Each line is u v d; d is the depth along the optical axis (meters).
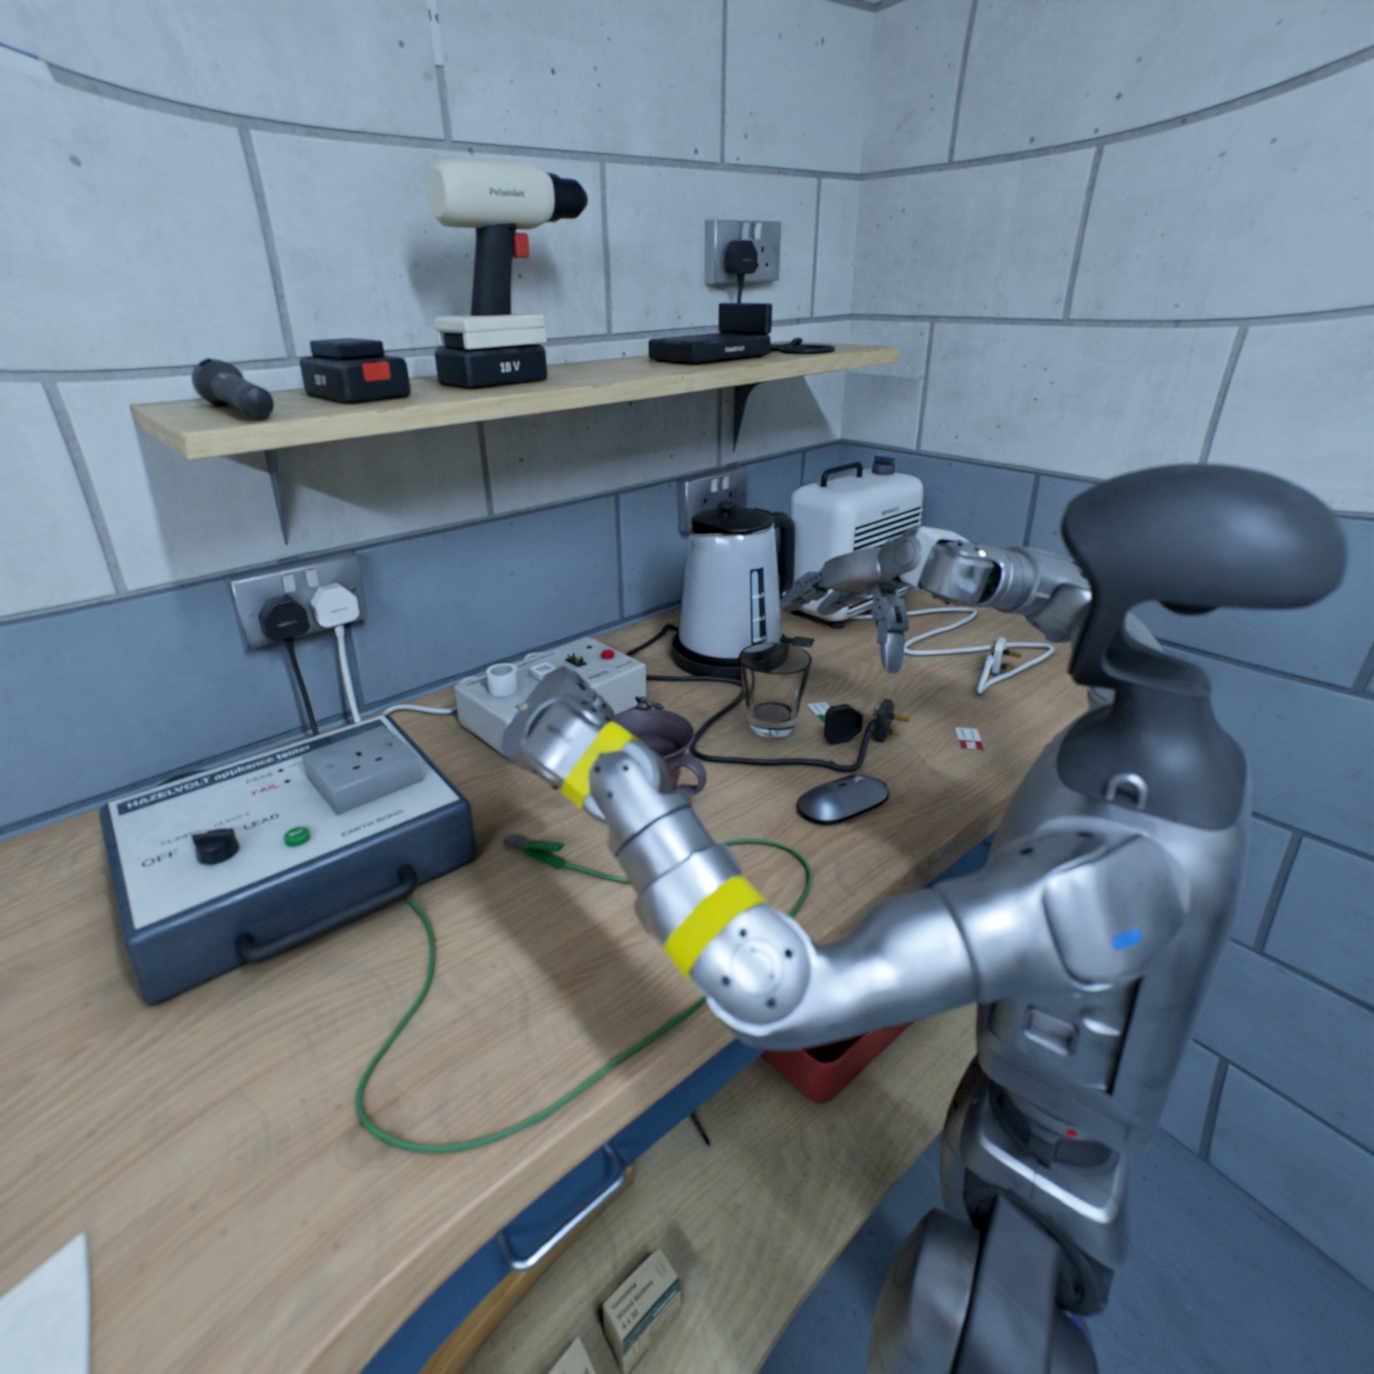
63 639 0.856
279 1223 0.512
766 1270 1.097
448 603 1.136
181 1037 0.632
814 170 1.338
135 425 0.836
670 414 1.294
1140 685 0.512
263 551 0.957
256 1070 0.603
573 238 1.094
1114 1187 0.656
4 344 0.766
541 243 1.067
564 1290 1.083
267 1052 0.616
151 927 0.637
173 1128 0.570
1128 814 0.493
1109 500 0.485
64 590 0.843
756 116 1.229
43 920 0.756
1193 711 0.508
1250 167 1.034
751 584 1.119
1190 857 0.475
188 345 0.848
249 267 0.862
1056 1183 0.655
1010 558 0.778
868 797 0.872
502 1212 0.534
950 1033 1.419
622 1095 0.584
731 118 1.201
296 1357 0.463
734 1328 1.048
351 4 0.860
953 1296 0.646
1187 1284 1.318
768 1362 1.198
